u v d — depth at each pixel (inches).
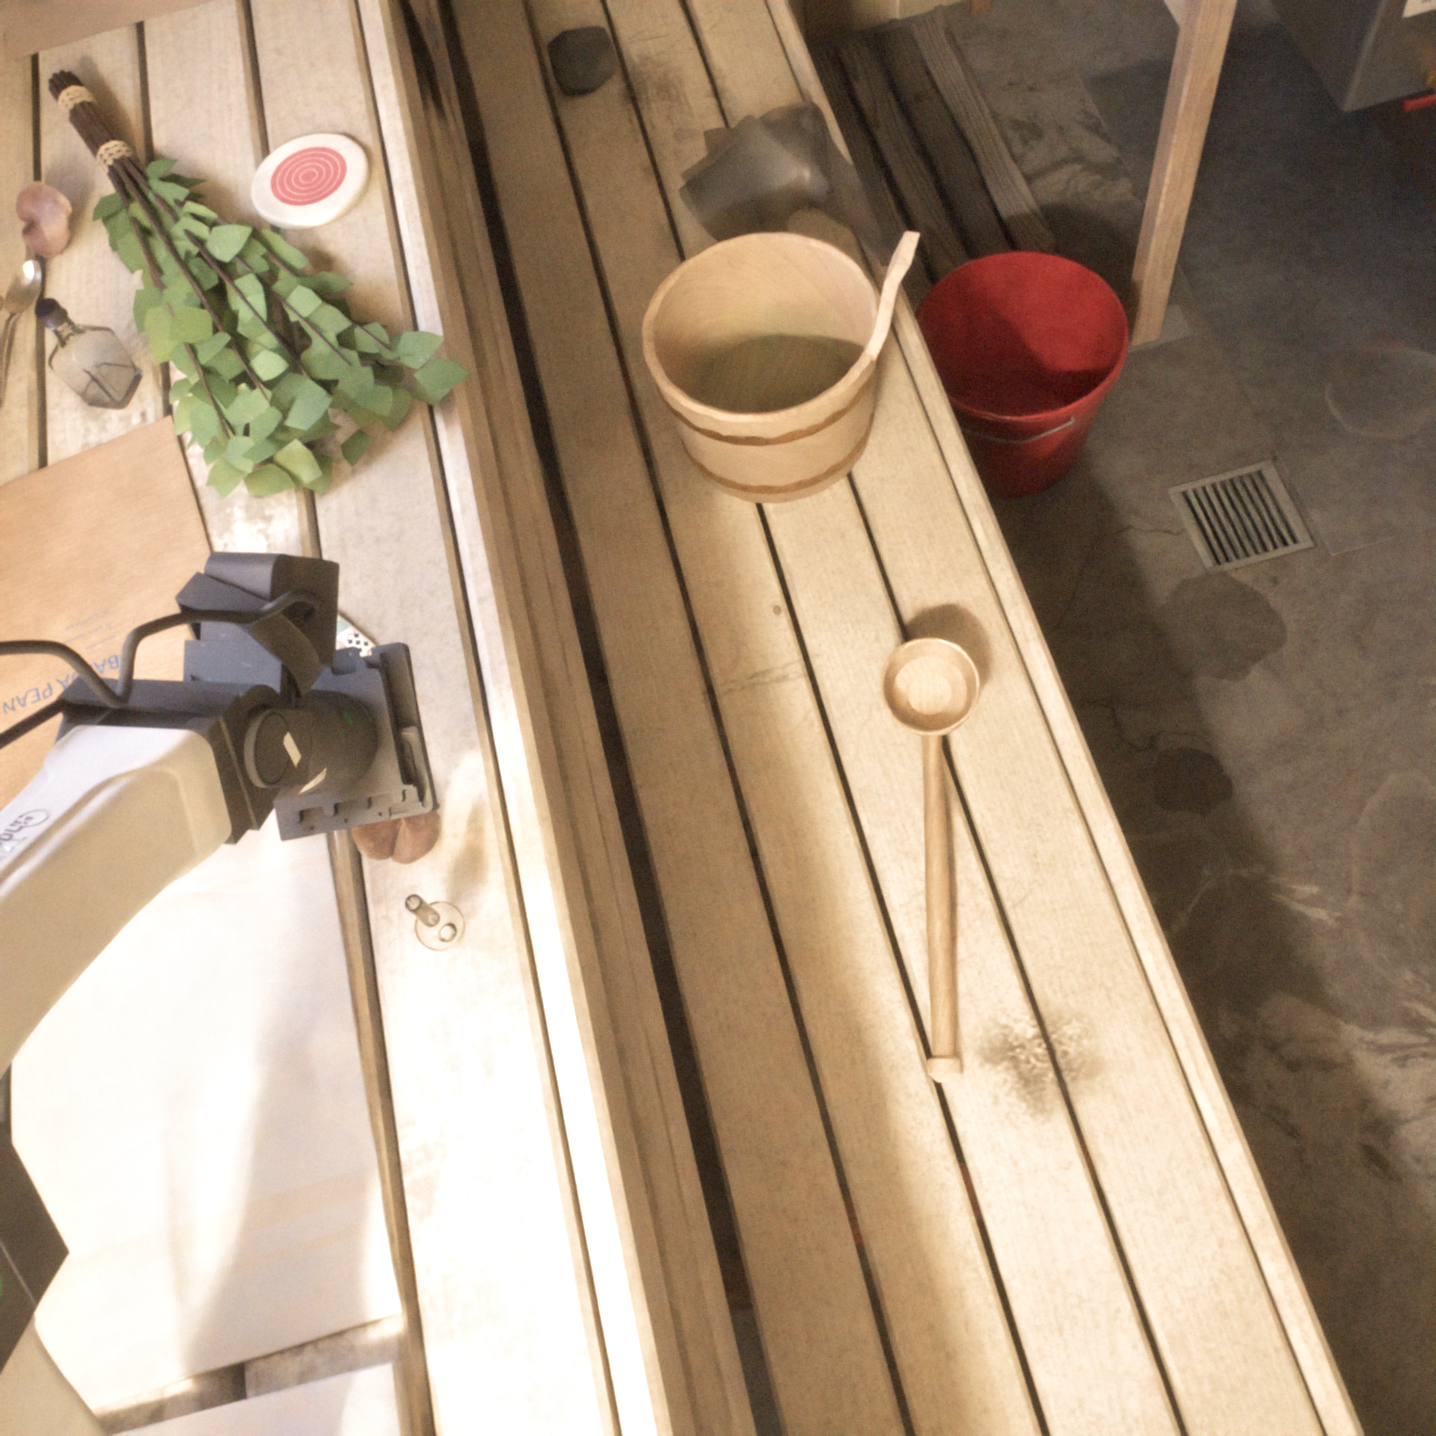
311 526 39.82
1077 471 80.12
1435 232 83.77
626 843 74.04
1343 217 85.19
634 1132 37.05
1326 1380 42.21
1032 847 50.61
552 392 62.72
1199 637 74.60
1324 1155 62.90
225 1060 32.51
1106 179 89.18
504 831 34.55
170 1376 29.71
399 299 42.44
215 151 46.43
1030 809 51.24
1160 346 83.06
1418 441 77.82
